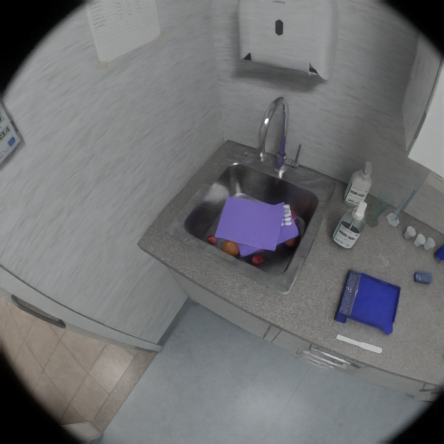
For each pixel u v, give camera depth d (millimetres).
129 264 835
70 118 408
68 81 352
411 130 370
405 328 571
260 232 879
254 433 1050
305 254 745
